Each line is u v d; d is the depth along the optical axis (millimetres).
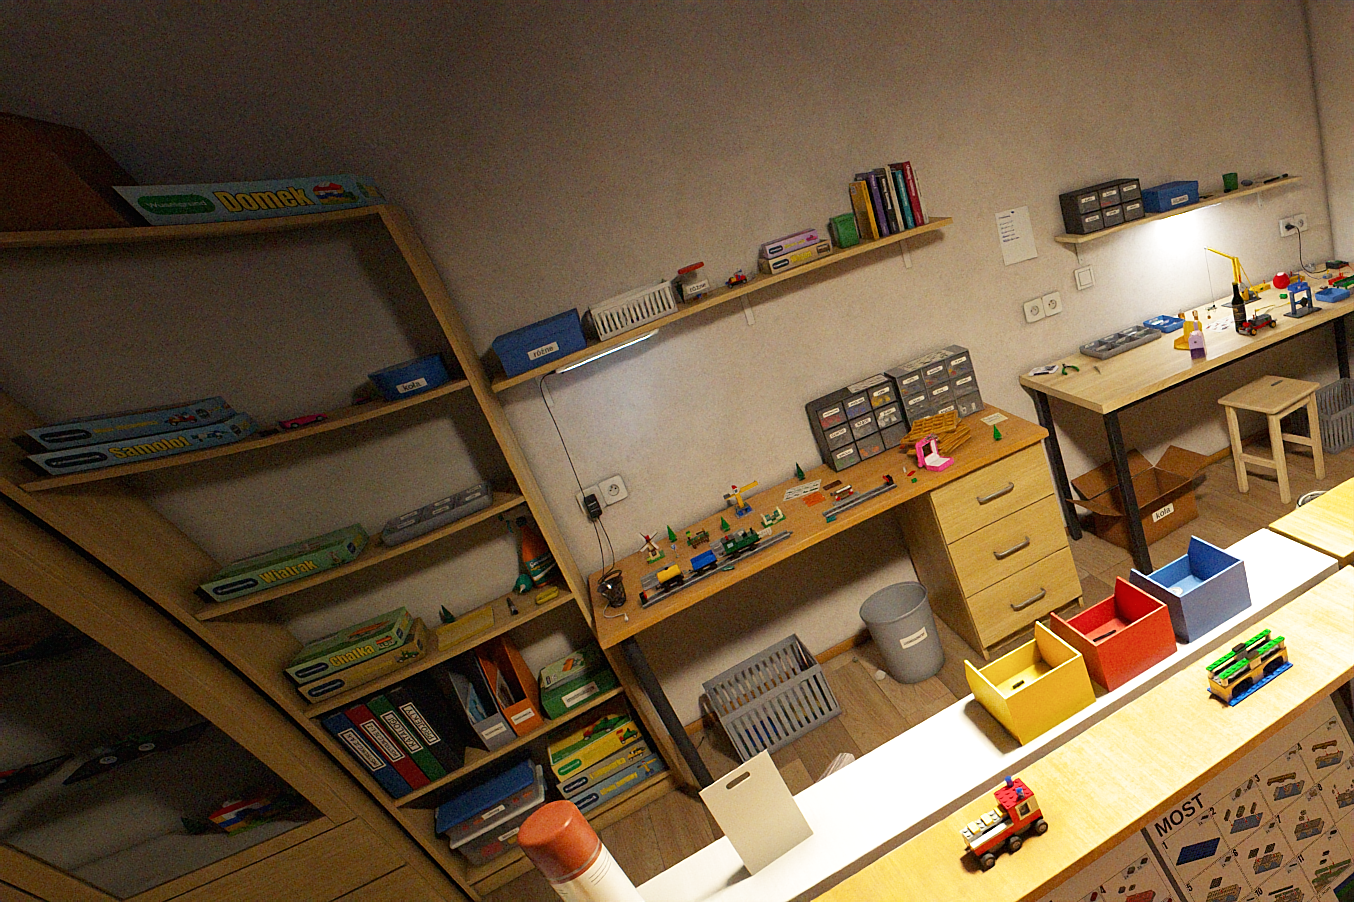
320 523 2033
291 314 1898
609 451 2590
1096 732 1035
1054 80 3347
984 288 3424
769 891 849
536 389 2370
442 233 2077
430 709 2178
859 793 976
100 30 1662
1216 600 1178
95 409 1757
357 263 1953
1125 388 3305
